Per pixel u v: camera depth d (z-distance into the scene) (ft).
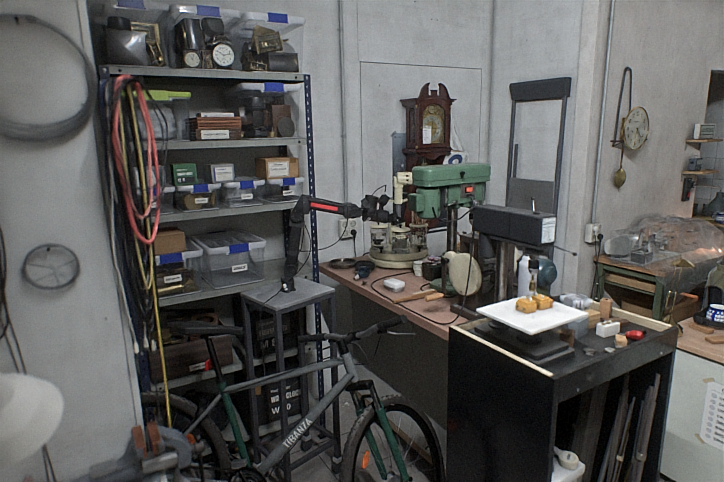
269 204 7.817
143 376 7.237
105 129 3.142
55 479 3.644
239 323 8.753
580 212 9.678
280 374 6.541
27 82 3.231
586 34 9.072
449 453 5.925
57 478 3.770
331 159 9.644
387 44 9.827
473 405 5.413
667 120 10.631
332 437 8.125
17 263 3.384
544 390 4.503
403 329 8.021
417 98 9.790
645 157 10.452
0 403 2.349
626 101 9.749
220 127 7.246
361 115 9.818
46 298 3.513
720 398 6.866
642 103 10.041
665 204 11.216
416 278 7.956
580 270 9.979
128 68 6.423
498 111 11.334
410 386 8.067
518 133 10.916
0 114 3.188
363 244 10.404
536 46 10.204
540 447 4.639
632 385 5.946
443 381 7.258
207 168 7.448
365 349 9.270
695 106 11.118
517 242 4.957
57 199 3.438
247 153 8.756
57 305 3.557
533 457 4.734
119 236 3.489
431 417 7.657
